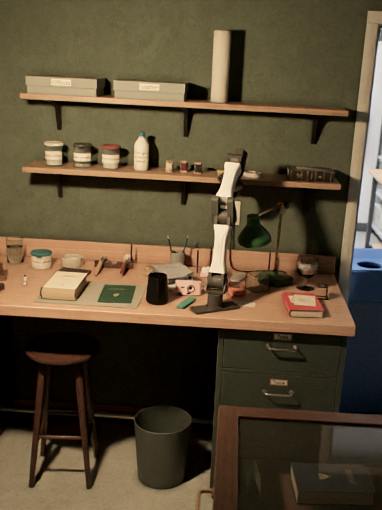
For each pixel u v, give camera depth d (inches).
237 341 111.50
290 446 77.60
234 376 113.37
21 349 142.54
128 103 118.79
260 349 111.77
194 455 135.80
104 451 135.56
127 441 139.43
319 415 76.58
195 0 121.16
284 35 122.34
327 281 129.44
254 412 76.50
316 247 133.70
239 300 116.99
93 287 119.22
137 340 140.97
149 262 134.52
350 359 149.31
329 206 131.21
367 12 120.70
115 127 128.27
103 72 125.40
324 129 126.96
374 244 274.50
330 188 121.88
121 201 132.42
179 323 109.25
